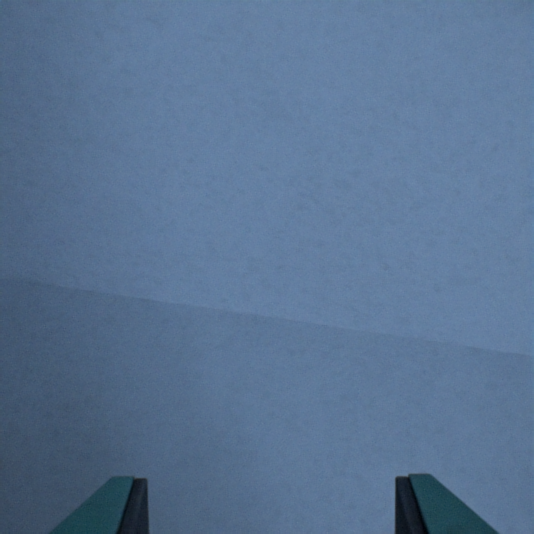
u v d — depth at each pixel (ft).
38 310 1.482
